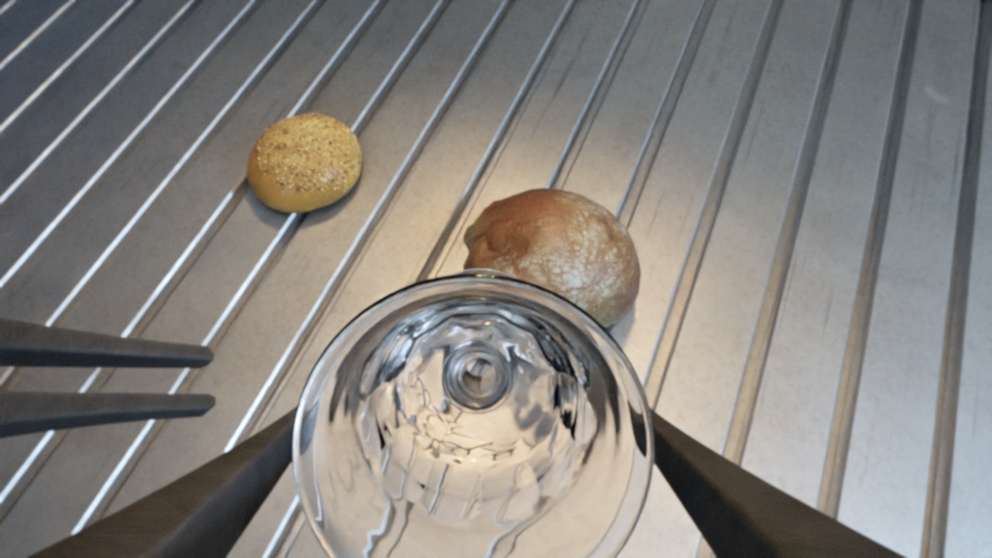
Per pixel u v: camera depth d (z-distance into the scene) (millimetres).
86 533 88
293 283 383
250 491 119
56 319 381
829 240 382
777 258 391
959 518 305
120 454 337
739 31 471
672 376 345
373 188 415
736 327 357
